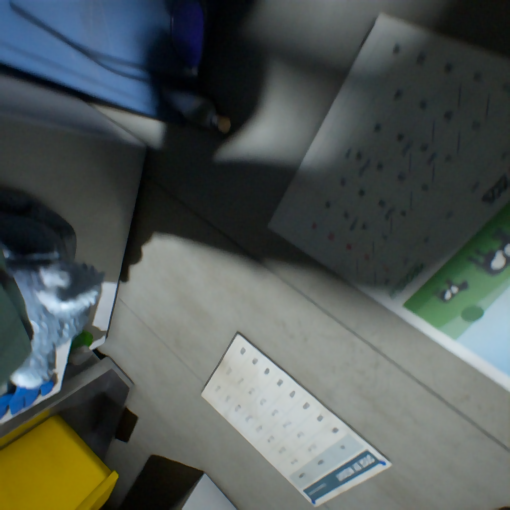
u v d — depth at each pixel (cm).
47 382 40.6
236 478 52.1
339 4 23.3
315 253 30.1
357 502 38.0
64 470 47.9
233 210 35.1
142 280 50.0
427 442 30.2
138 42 24.4
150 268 47.7
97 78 23.5
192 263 41.8
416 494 32.8
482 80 19.7
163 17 24.8
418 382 29.0
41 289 21.7
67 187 32.0
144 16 23.5
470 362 25.4
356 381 32.7
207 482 56.0
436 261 24.5
